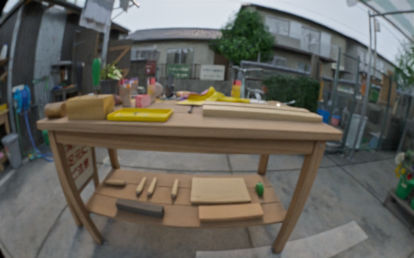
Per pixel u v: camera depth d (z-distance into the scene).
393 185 1.377
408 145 2.284
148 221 0.642
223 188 0.951
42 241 0.325
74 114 0.382
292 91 2.245
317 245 0.817
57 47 1.398
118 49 3.309
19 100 0.688
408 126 2.024
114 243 0.654
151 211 0.665
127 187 0.832
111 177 0.878
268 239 0.894
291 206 0.686
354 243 0.767
